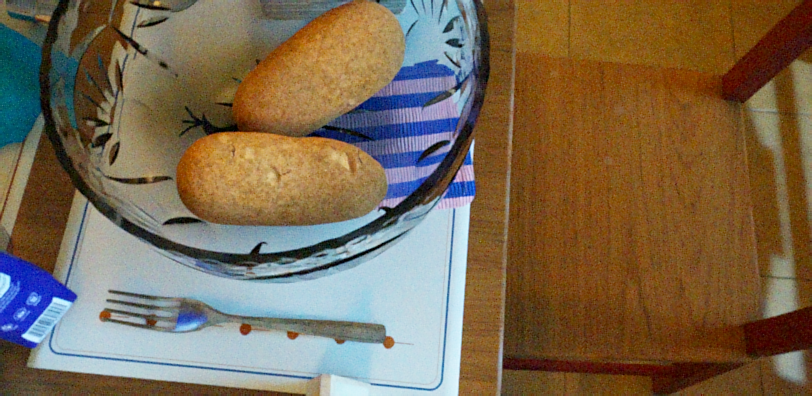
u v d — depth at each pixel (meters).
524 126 0.850
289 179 0.436
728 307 0.770
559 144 0.841
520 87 0.869
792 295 1.231
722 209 0.810
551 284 0.782
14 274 0.434
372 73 0.486
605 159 0.834
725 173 0.825
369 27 0.481
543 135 0.846
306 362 0.479
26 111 0.545
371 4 0.492
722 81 0.865
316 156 0.443
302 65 0.473
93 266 0.505
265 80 0.474
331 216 0.455
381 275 0.499
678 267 0.787
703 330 0.762
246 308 0.492
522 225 0.807
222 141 0.442
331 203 0.446
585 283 0.782
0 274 0.420
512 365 1.022
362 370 0.476
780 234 1.270
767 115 1.353
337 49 0.476
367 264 0.502
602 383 1.184
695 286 0.779
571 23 1.431
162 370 0.478
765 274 1.245
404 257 0.503
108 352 0.483
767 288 1.236
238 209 0.440
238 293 0.496
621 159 0.833
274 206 0.441
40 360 0.481
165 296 0.496
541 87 0.868
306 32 0.485
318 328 0.482
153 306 0.490
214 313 0.481
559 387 1.183
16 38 0.548
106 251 0.508
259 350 0.482
